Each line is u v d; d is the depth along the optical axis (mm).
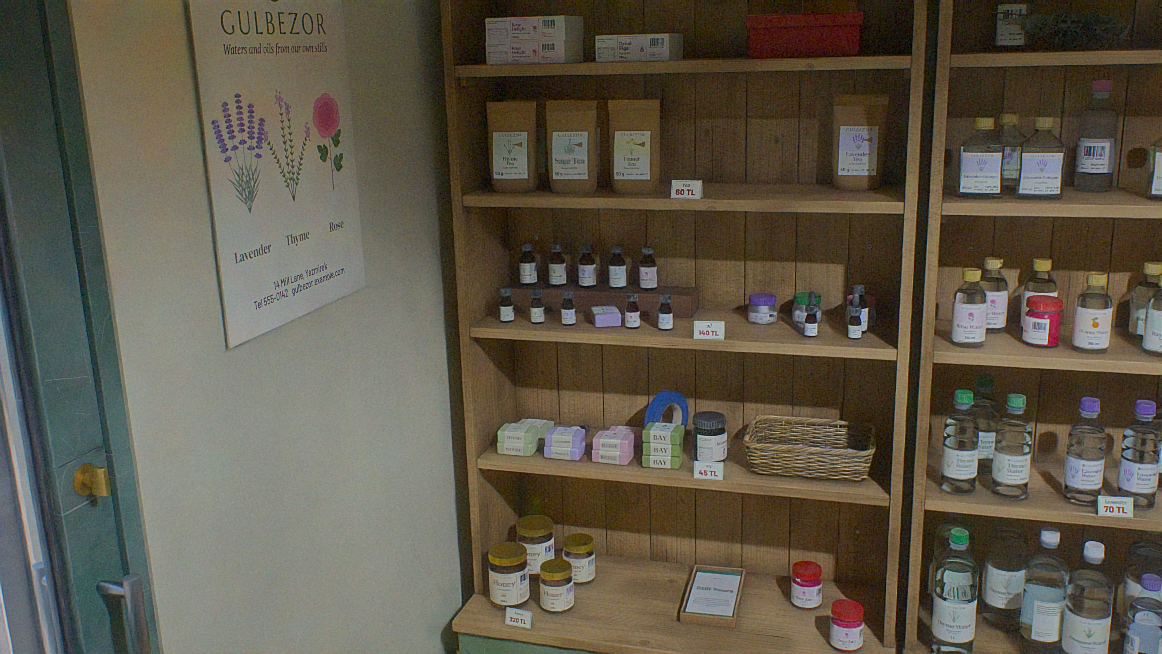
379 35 2005
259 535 1706
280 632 1779
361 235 1976
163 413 1470
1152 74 2008
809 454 2167
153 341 1443
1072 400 2198
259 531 1706
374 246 2026
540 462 2321
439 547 2383
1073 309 2153
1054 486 2125
